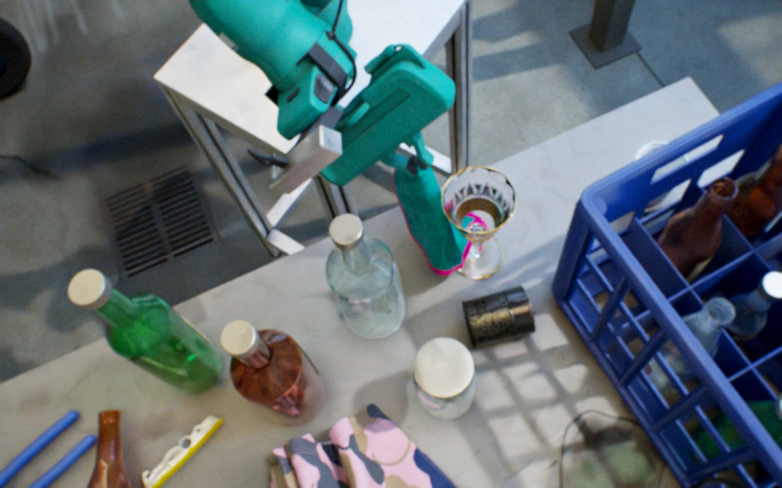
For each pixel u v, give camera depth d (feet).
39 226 6.727
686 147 2.352
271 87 2.451
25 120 7.291
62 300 6.370
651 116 3.407
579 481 2.742
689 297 2.605
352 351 3.052
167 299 6.274
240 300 3.204
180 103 4.196
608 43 6.827
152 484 2.865
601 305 3.033
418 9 4.106
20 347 6.213
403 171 2.842
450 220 2.670
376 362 3.021
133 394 3.064
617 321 2.956
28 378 3.142
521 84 6.890
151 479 2.885
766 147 2.657
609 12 6.441
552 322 3.021
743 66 6.734
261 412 2.977
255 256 6.372
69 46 7.669
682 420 2.764
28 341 6.230
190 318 3.190
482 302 2.892
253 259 6.361
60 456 2.979
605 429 2.815
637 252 2.831
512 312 2.849
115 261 6.505
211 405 3.010
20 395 3.111
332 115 2.407
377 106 2.499
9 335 6.273
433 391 2.546
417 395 2.829
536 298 3.074
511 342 3.002
